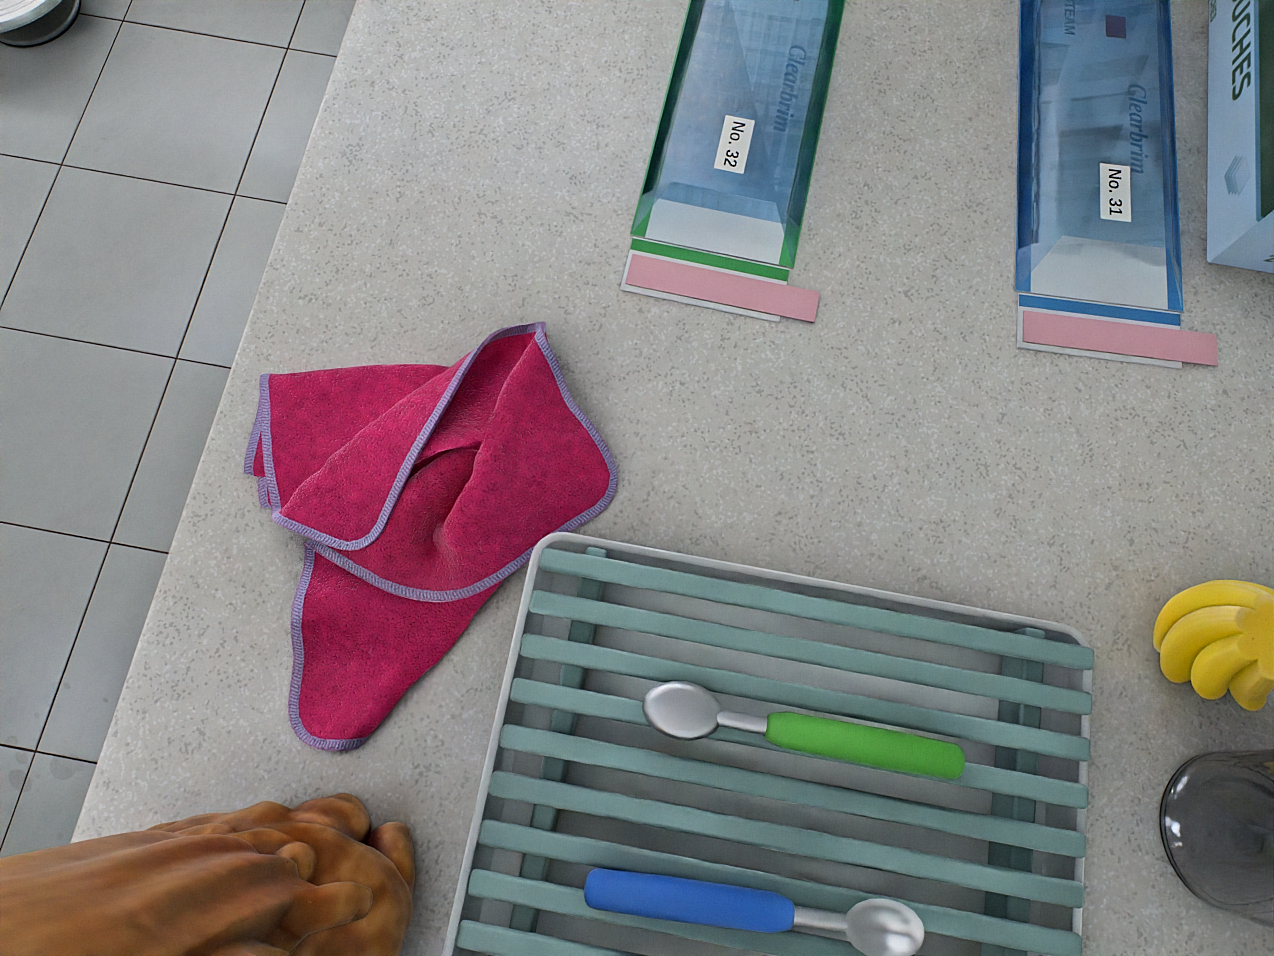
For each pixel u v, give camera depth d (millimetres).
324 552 418
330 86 504
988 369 464
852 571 433
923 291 476
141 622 1303
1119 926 391
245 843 307
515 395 423
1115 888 396
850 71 514
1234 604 382
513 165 492
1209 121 506
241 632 419
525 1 523
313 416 438
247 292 1453
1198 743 414
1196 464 452
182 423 1389
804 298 470
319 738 403
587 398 455
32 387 1400
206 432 1385
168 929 219
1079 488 447
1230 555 439
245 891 265
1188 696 420
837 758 366
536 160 493
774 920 343
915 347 466
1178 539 441
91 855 243
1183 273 482
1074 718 401
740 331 467
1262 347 471
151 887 229
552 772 376
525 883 358
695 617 421
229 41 1588
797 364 462
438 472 417
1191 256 485
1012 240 485
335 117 498
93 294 1446
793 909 347
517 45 514
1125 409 459
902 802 370
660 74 510
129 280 1454
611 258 477
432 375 447
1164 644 399
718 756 404
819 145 500
